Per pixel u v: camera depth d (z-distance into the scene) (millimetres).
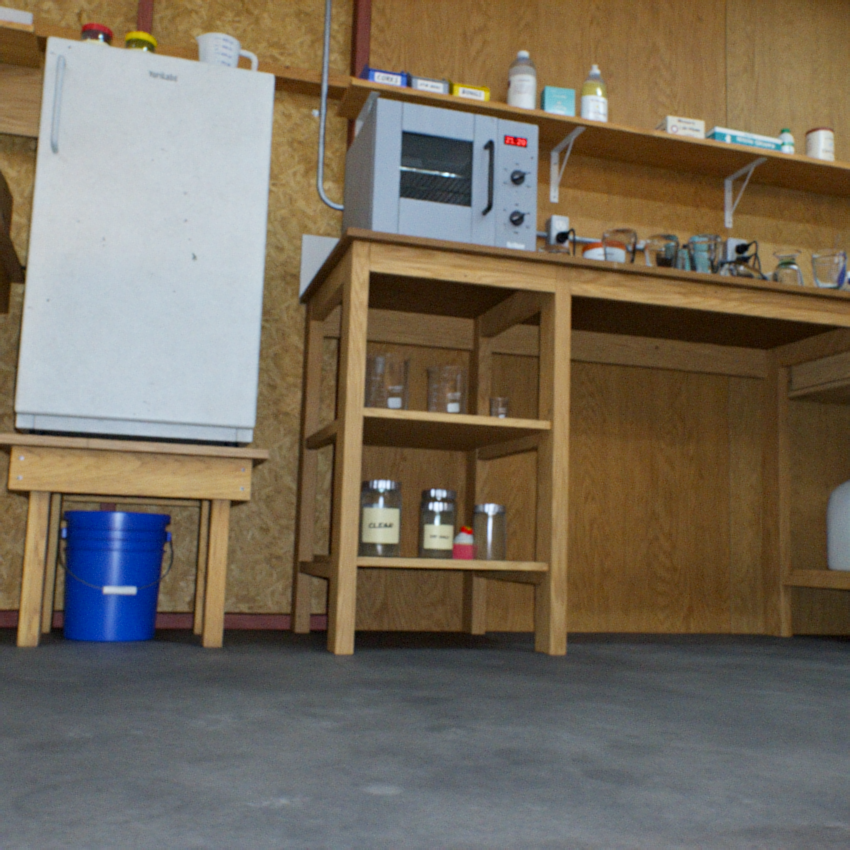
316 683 1564
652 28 3141
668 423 2990
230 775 916
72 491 1983
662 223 3067
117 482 2009
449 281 2189
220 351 2085
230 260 2114
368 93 2643
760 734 1229
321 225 2836
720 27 3219
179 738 1083
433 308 2692
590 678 1746
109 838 709
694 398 3027
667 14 3164
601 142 2906
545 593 2190
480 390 2726
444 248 2160
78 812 774
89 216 2039
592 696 1519
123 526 2138
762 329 2810
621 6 3117
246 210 2137
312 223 2829
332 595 2076
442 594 2720
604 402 2935
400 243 2135
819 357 2860
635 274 2310
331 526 2705
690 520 2973
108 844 694
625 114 3074
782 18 3298
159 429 2075
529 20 3014
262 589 2667
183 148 2113
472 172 2276
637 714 1357
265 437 2717
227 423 2072
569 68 3035
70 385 1989
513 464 2827
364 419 2165
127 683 1496
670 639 2673
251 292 2119
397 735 1143
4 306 2370
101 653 1888
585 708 1396
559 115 2765
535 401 2870
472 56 2942
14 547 2499
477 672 1781
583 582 2847
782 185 3190
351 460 2065
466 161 2500
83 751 1000
